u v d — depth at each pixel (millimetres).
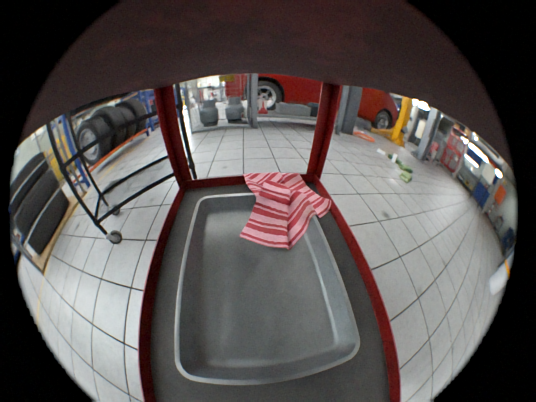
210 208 340
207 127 1490
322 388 91
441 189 945
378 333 143
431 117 1101
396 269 359
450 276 250
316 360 122
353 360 119
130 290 289
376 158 1136
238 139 1175
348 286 221
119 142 1096
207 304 198
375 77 84
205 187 423
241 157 896
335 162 919
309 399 79
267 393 94
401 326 211
